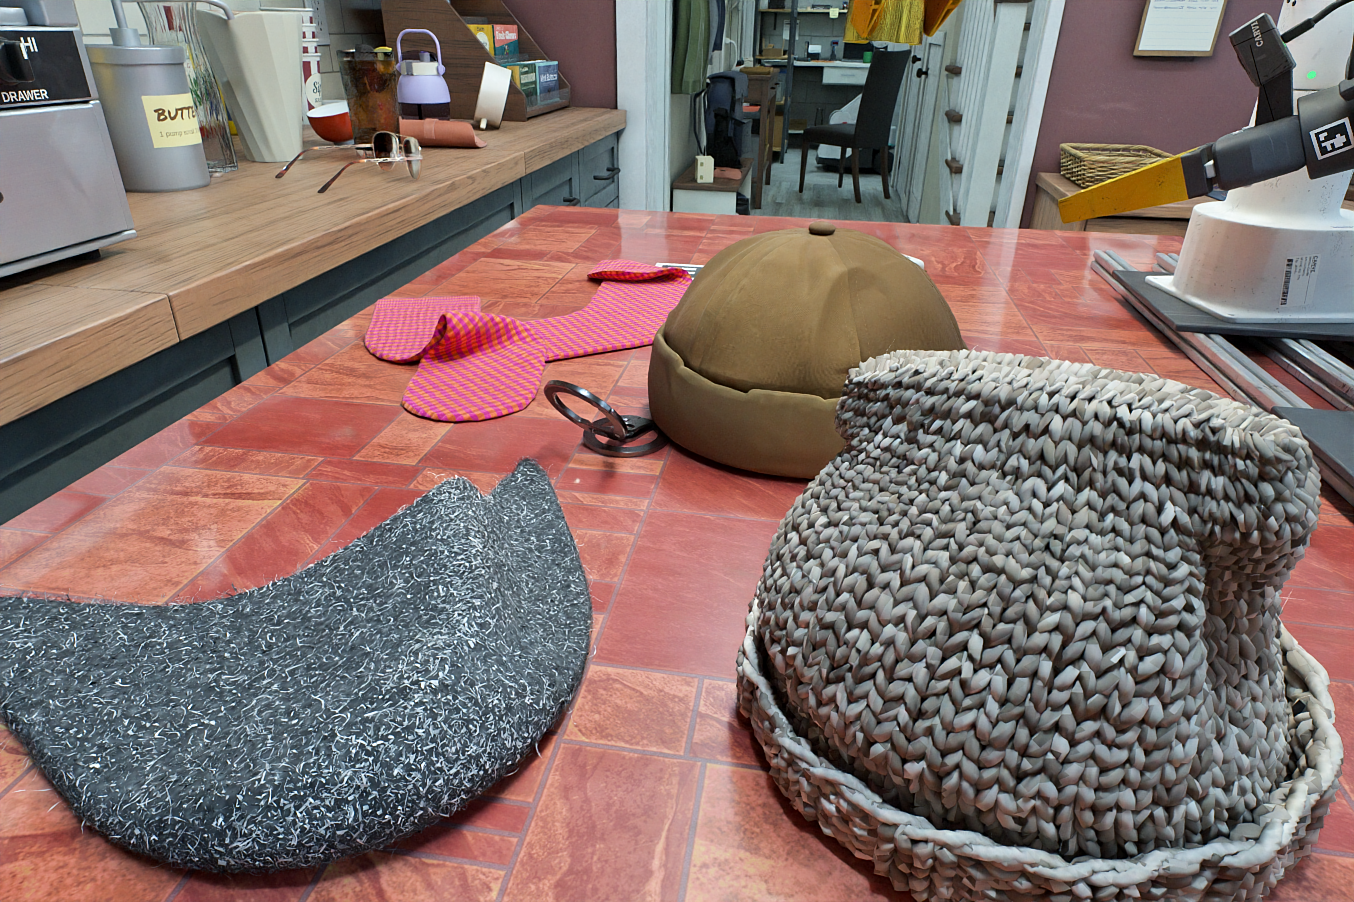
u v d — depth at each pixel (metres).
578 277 0.890
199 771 0.277
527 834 0.279
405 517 0.387
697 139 4.253
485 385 0.609
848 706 0.260
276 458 0.513
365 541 0.384
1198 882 0.235
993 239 1.087
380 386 0.616
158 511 0.456
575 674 0.333
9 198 0.630
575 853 0.273
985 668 0.236
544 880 0.265
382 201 0.994
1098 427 0.228
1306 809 0.246
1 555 0.417
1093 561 0.225
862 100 5.687
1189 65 1.904
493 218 1.373
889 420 0.269
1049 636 0.229
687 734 0.320
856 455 0.278
